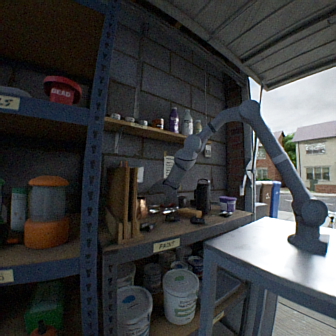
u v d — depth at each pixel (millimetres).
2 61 534
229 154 1389
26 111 278
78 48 541
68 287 636
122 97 863
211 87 1358
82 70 676
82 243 320
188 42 902
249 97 1297
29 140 596
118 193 470
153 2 725
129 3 695
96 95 360
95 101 358
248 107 449
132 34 923
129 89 891
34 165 609
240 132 1306
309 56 1009
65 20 416
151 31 1013
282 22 785
